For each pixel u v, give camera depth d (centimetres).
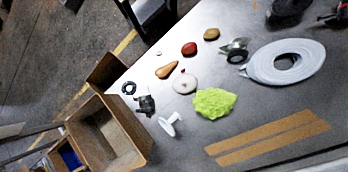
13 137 110.3
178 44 63.6
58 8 206.8
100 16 165.4
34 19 248.3
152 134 77.6
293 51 40.5
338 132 39.2
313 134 42.6
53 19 217.2
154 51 70.5
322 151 43.1
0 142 101.3
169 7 110.3
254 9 46.9
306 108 43.0
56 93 240.2
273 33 45.2
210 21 55.3
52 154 130.8
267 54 43.9
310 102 42.3
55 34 219.5
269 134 49.4
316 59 37.6
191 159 67.3
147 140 69.7
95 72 136.1
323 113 40.8
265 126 49.8
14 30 299.2
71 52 203.9
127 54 152.1
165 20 124.7
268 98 48.4
